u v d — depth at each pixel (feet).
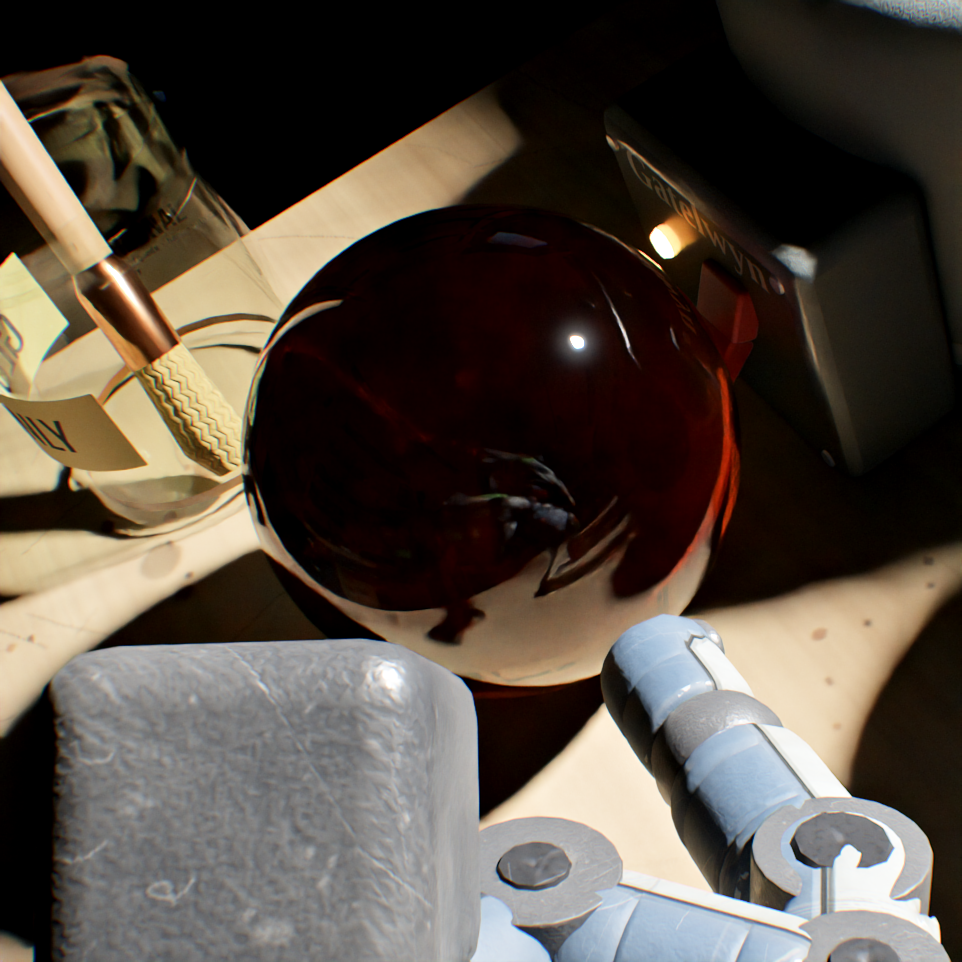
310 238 1.399
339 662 0.239
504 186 1.371
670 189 1.024
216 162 5.358
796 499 1.087
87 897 0.231
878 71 0.901
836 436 1.043
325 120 5.469
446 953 0.249
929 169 0.938
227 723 0.235
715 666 0.721
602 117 1.393
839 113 0.951
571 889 0.521
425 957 0.235
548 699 1.043
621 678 0.734
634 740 0.717
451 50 5.553
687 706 0.693
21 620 1.213
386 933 0.232
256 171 5.454
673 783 0.682
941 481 1.064
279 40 5.213
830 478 1.090
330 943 0.231
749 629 1.034
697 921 0.506
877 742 0.962
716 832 0.631
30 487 1.301
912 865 0.584
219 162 5.363
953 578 1.017
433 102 5.644
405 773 0.237
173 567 1.204
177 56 5.200
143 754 0.235
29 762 1.127
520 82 1.455
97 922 0.231
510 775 1.016
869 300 0.972
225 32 5.209
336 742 0.235
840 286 0.951
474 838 0.296
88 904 0.231
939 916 0.887
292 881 0.232
